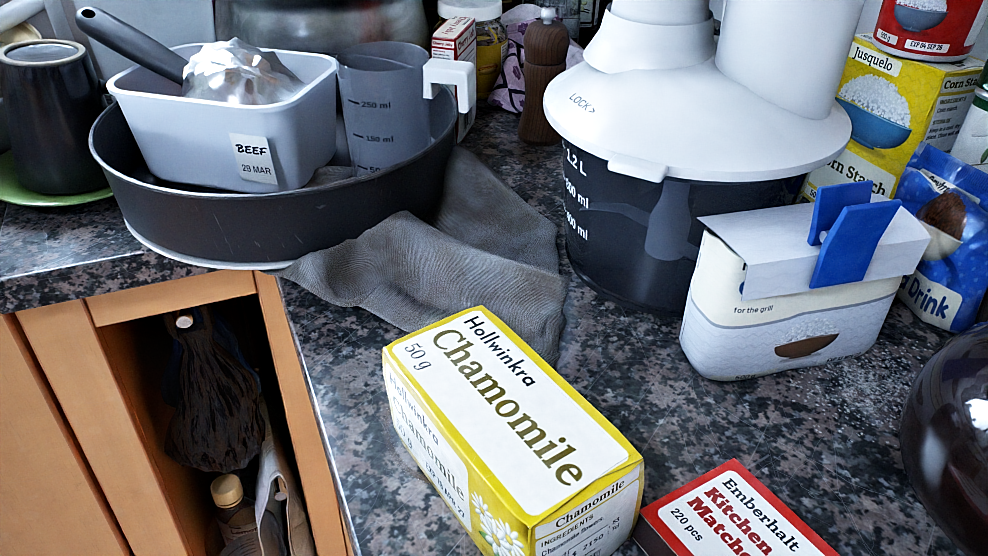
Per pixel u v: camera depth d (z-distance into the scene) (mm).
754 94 405
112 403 618
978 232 438
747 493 337
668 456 383
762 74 399
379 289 475
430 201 538
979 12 468
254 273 602
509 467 297
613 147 405
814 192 601
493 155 672
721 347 408
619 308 486
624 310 484
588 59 453
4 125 615
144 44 550
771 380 431
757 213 405
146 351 794
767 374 431
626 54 430
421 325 459
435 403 327
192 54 602
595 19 926
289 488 841
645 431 397
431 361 349
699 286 410
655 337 462
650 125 402
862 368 441
